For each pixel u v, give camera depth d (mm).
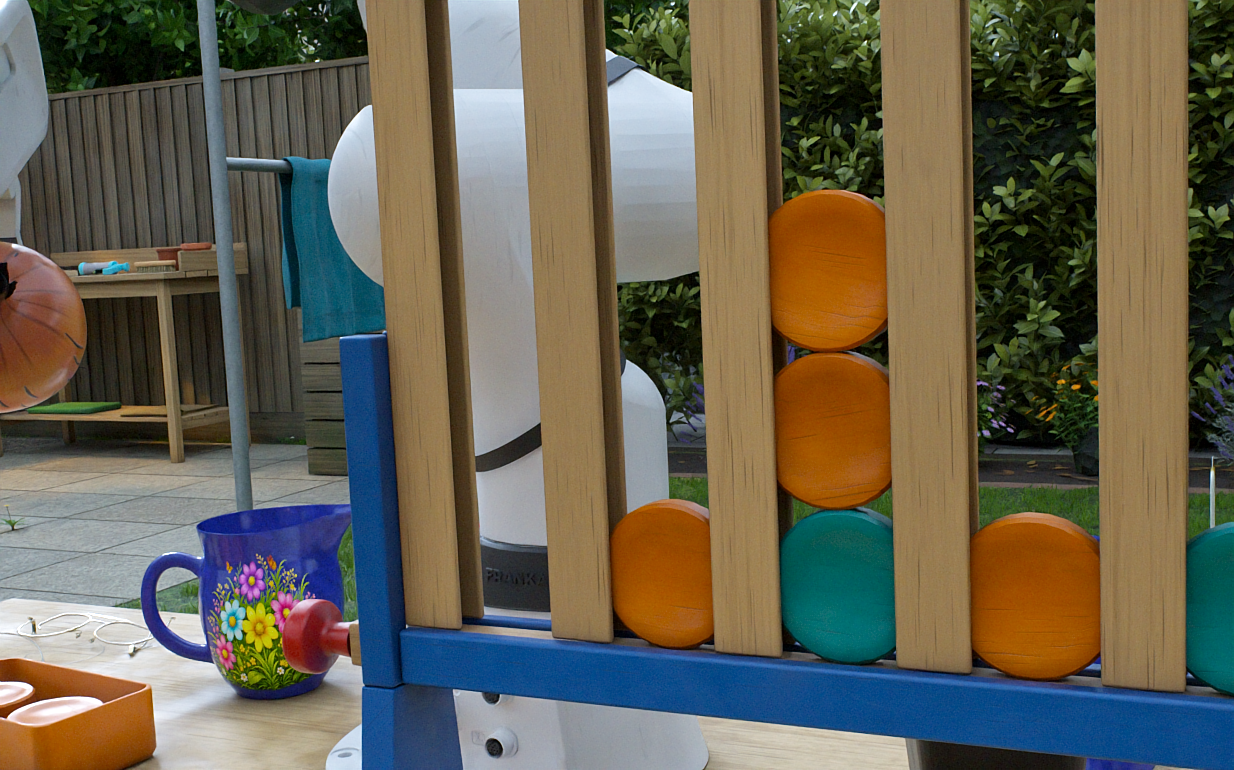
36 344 586
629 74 787
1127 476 446
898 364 473
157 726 915
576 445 529
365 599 567
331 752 826
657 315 6071
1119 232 438
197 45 11851
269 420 6835
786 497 515
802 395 496
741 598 508
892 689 482
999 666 477
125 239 7083
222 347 6898
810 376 493
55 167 7213
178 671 1036
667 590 528
